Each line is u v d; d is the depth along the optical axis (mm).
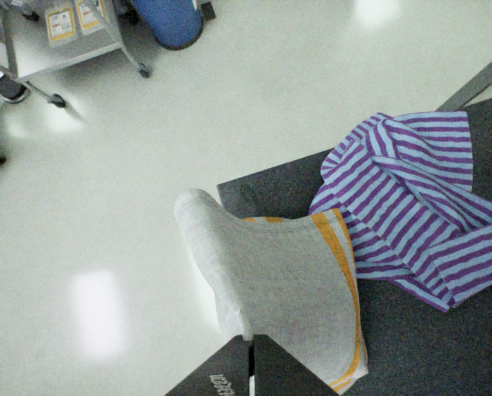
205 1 1450
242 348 89
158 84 1393
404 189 290
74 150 1381
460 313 275
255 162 1264
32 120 1441
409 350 275
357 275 280
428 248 274
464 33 1261
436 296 275
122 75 1427
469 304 276
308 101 1287
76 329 1223
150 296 1212
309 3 1378
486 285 265
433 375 269
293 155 1250
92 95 1426
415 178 279
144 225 1271
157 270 1228
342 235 250
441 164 298
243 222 204
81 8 1196
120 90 1412
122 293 1228
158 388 1142
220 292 115
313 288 180
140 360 1169
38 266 1295
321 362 170
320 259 222
